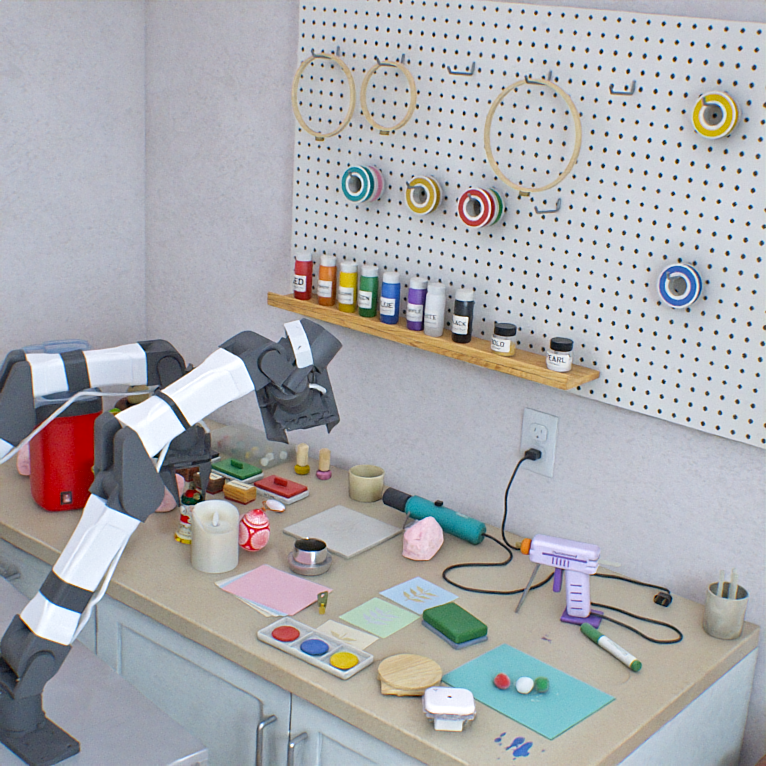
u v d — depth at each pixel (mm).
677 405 1999
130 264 2776
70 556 1702
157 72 2650
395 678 1769
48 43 2477
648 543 2132
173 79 2624
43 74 2485
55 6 2468
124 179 2705
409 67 2189
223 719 1977
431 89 2169
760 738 2076
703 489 2044
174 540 2180
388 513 2338
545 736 1685
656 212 1951
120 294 2775
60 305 2658
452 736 1675
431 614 1933
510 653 1883
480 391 2289
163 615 1966
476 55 2097
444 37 2129
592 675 1841
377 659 1848
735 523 2021
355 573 2103
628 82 1933
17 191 2507
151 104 2683
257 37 2449
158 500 1716
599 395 2087
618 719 1737
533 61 2031
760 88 1805
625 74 1934
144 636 2063
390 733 1699
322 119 2340
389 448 2460
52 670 1699
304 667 1816
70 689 1843
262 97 2475
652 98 1914
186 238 2703
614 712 1753
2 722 1707
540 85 2032
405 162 2239
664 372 2001
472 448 2329
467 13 2090
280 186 2495
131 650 2095
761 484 1978
